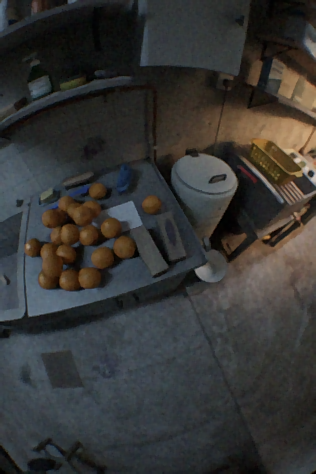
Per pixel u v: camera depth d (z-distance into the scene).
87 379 0.832
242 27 0.172
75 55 0.267
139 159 0.778
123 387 0.827
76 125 0.503
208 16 0.152
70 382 0.789
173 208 0.614
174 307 1.193
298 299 1.155
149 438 0.531
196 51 0.269
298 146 1.117
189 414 0.686
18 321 0.415
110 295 0.445
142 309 1.181
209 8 0.123
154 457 0.373
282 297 1.187
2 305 0.610
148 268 0.451
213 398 0.760
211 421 0.621
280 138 0.959
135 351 1.001
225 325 1.103
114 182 0.687
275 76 0.373
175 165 0.719
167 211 0.606
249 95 0.592
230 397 0.746
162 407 0.734
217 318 1.138
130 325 1.110
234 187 0.657
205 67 0.323
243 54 0.371
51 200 0.632
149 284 0.467
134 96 0.492
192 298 1.231
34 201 0.637
